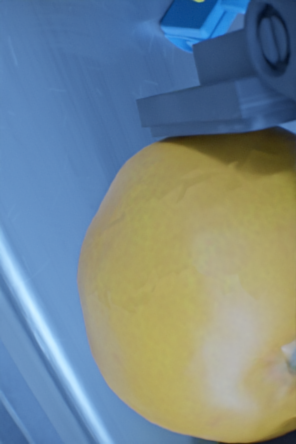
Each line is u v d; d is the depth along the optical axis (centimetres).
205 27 38.6
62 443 109.7
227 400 11.5
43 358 43.3
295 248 11.0
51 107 38.6
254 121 9.7
